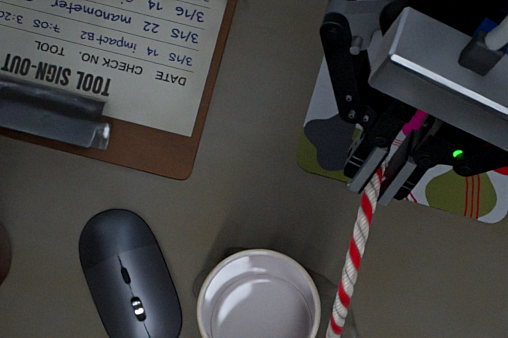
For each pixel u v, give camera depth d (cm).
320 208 95.1
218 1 96.7
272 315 93.1
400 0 55.4
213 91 96.2
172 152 95.3
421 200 94.9
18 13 96.5
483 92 49.0
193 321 94.0
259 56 96.5
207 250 94.7
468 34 52.4
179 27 96.4
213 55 96.2
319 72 96.0
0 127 95.5
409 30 48.9
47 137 93.2
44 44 96.2
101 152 95.3
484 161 60.9
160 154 95.3
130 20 96.5
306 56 96.6
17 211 95.0
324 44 57.5
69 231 94.8
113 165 95.5
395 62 48.5
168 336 92.7
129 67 96.0
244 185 95.3
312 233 94.9
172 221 95.0
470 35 52.3
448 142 59.8
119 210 94.1
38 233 94.8
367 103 60.5
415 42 48.8
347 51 57.5
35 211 95.0
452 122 50.8
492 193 94.9
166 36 96.3
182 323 93.7
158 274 93.0
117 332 92.6
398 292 94.3
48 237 94.8
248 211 95.1
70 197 95.2
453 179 95.1
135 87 95.8
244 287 93.3
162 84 95.9
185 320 94.0
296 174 95.4
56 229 94.9
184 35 96.4
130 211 94.4
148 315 92.0
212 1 96.7
